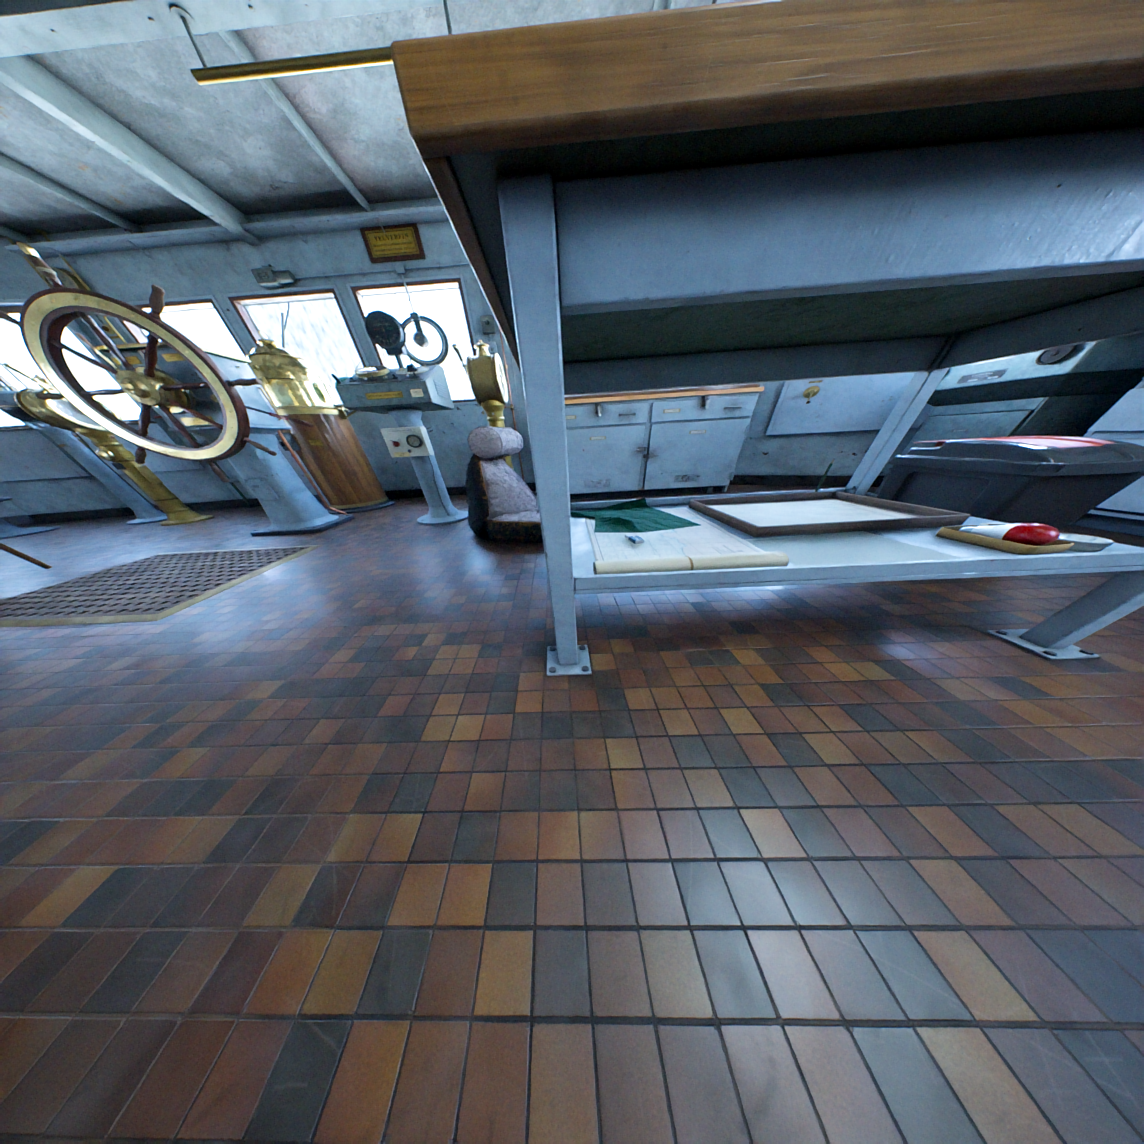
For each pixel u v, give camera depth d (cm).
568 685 59.2
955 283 26.5
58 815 42.3
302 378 191.0
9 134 127.5
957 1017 24.2
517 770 44.4
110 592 114.7
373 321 142.6
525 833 37.2
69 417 187.5
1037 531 50.2
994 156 21.1
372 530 184.1
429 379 140.8
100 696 63.9
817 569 45.8
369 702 58.1
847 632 69.2
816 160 21.1
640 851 35.0
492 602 91.9
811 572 46.2
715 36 15.5
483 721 52.6
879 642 65.5
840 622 72.8
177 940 30.6
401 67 16.0
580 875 33.3
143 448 145.7
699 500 95.6
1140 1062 22.1
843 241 23.7
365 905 32.1
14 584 131.4
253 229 176.1
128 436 140.5
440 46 15.6
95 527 247.2
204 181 154.4
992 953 27.0
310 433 204.8
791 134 19.5
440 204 174.9
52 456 251.3
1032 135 20.7
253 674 67.6
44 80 106.7
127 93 116.0
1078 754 42.0
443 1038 24.6
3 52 94.0
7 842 39.6
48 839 39.6
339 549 151.6
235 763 48.0
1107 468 67.2
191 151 139.1
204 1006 26.8
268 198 166.9
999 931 28.1
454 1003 26.2
